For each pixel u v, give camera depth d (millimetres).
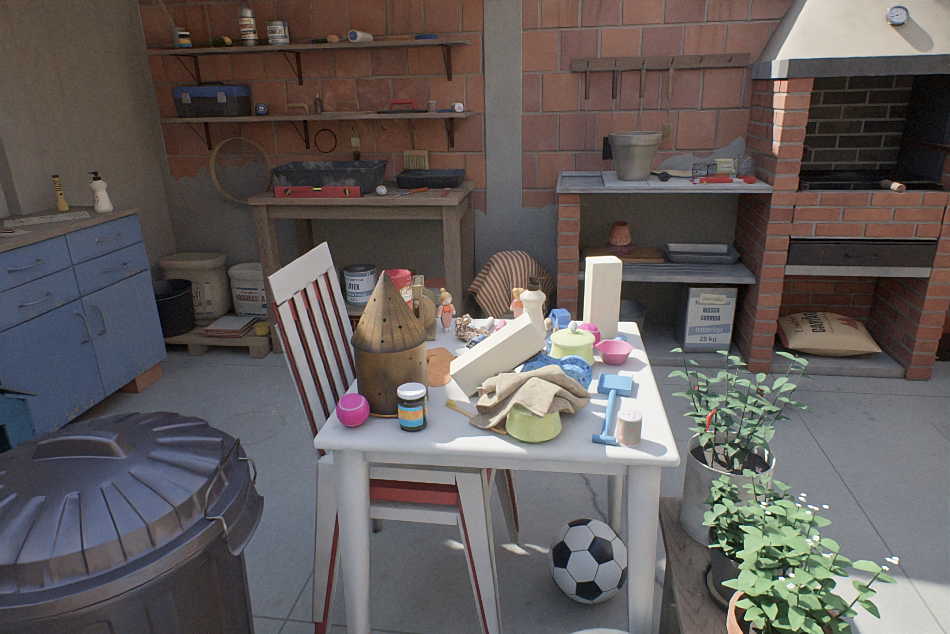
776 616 930
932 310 2785
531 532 1989
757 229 2938
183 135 3633
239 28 3381
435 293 3323
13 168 2670
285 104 3479
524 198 3453
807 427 2548
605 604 1709
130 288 2858
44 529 948
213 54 3364
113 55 3315
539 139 3332
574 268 3004
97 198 2707
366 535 1342
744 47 3039
